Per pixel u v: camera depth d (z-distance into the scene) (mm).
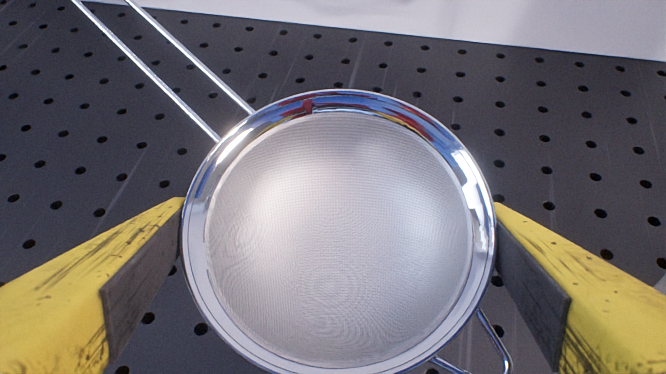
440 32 357
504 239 122
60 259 101
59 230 262
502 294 234
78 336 83
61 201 274
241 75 339
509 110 312
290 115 147
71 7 397
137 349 221
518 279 112
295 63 346
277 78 336
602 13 323
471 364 214
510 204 267
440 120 308
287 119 147
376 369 116
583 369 85
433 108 315
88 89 333
